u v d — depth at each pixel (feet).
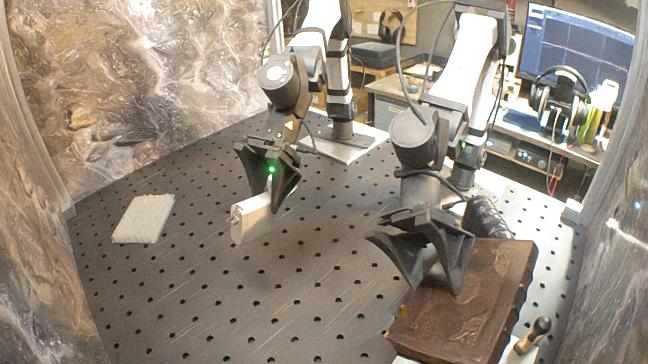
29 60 1.785
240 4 3.161
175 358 1.393
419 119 1.199
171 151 3.273
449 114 1.389
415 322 1.154
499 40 1.543
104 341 1.424
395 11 5.805
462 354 0.908
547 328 1.148
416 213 1.125
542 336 1.275
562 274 1.634
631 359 0.484
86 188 2.636
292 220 2.285
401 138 1.192
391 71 5.632
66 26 1.937
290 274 1.877
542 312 1.448
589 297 1.198
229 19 3.150
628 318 0.656
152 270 1.907
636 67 1.210
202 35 3.003
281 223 2.264
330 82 2.655
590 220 1.874
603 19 3.169
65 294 1.303
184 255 2.025
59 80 2.084
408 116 1.227
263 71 1.436
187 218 2.349
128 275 1.862
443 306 1.151
